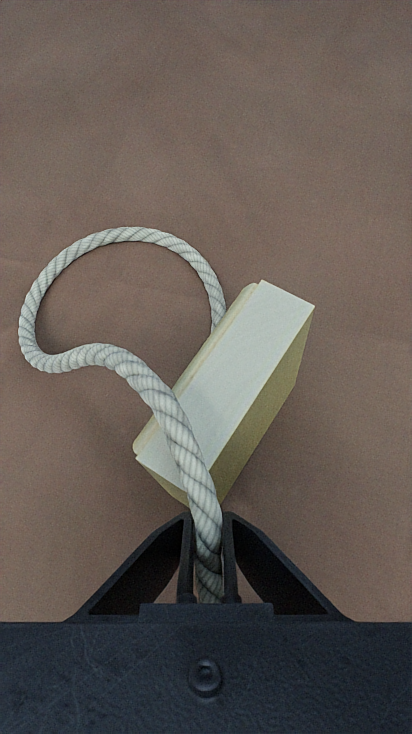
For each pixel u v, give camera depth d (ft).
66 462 0.809
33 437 0.831
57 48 1.262
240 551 0.466
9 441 0.832
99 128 1.127
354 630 0.245
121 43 1.248
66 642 0.242
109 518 0.766
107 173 1.067
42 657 0.235
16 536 0.766
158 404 0.461
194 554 0.462
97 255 0.978
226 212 0.995
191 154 1.069
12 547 0.760
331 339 0.859
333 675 0.226
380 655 0.234
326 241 0.945
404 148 1.024
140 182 1.048
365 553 0.714
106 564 0.738
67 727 0.209
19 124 1.156
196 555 0.460
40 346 0.903
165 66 1.197
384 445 0.775
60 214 1.031
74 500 0.782
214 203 1.007
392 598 0.687
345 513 0.739
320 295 0.897
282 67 1.159
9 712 0.215
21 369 0.887
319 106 1.096
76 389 0.861
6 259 0.994
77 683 0.225
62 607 0.719
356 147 1.036
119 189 1.045
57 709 0.215
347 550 0.717
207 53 1.203
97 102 1.164
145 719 0.211
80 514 0.772
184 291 0.926
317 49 1.175
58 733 0.207
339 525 0.732
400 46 1.154
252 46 1.200
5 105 1.188
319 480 0.762
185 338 0.884
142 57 1.218
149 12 1.292
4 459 0.820
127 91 1.171
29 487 0.797
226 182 1.027
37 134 1.137
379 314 0.871
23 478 0.804
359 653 0.235
